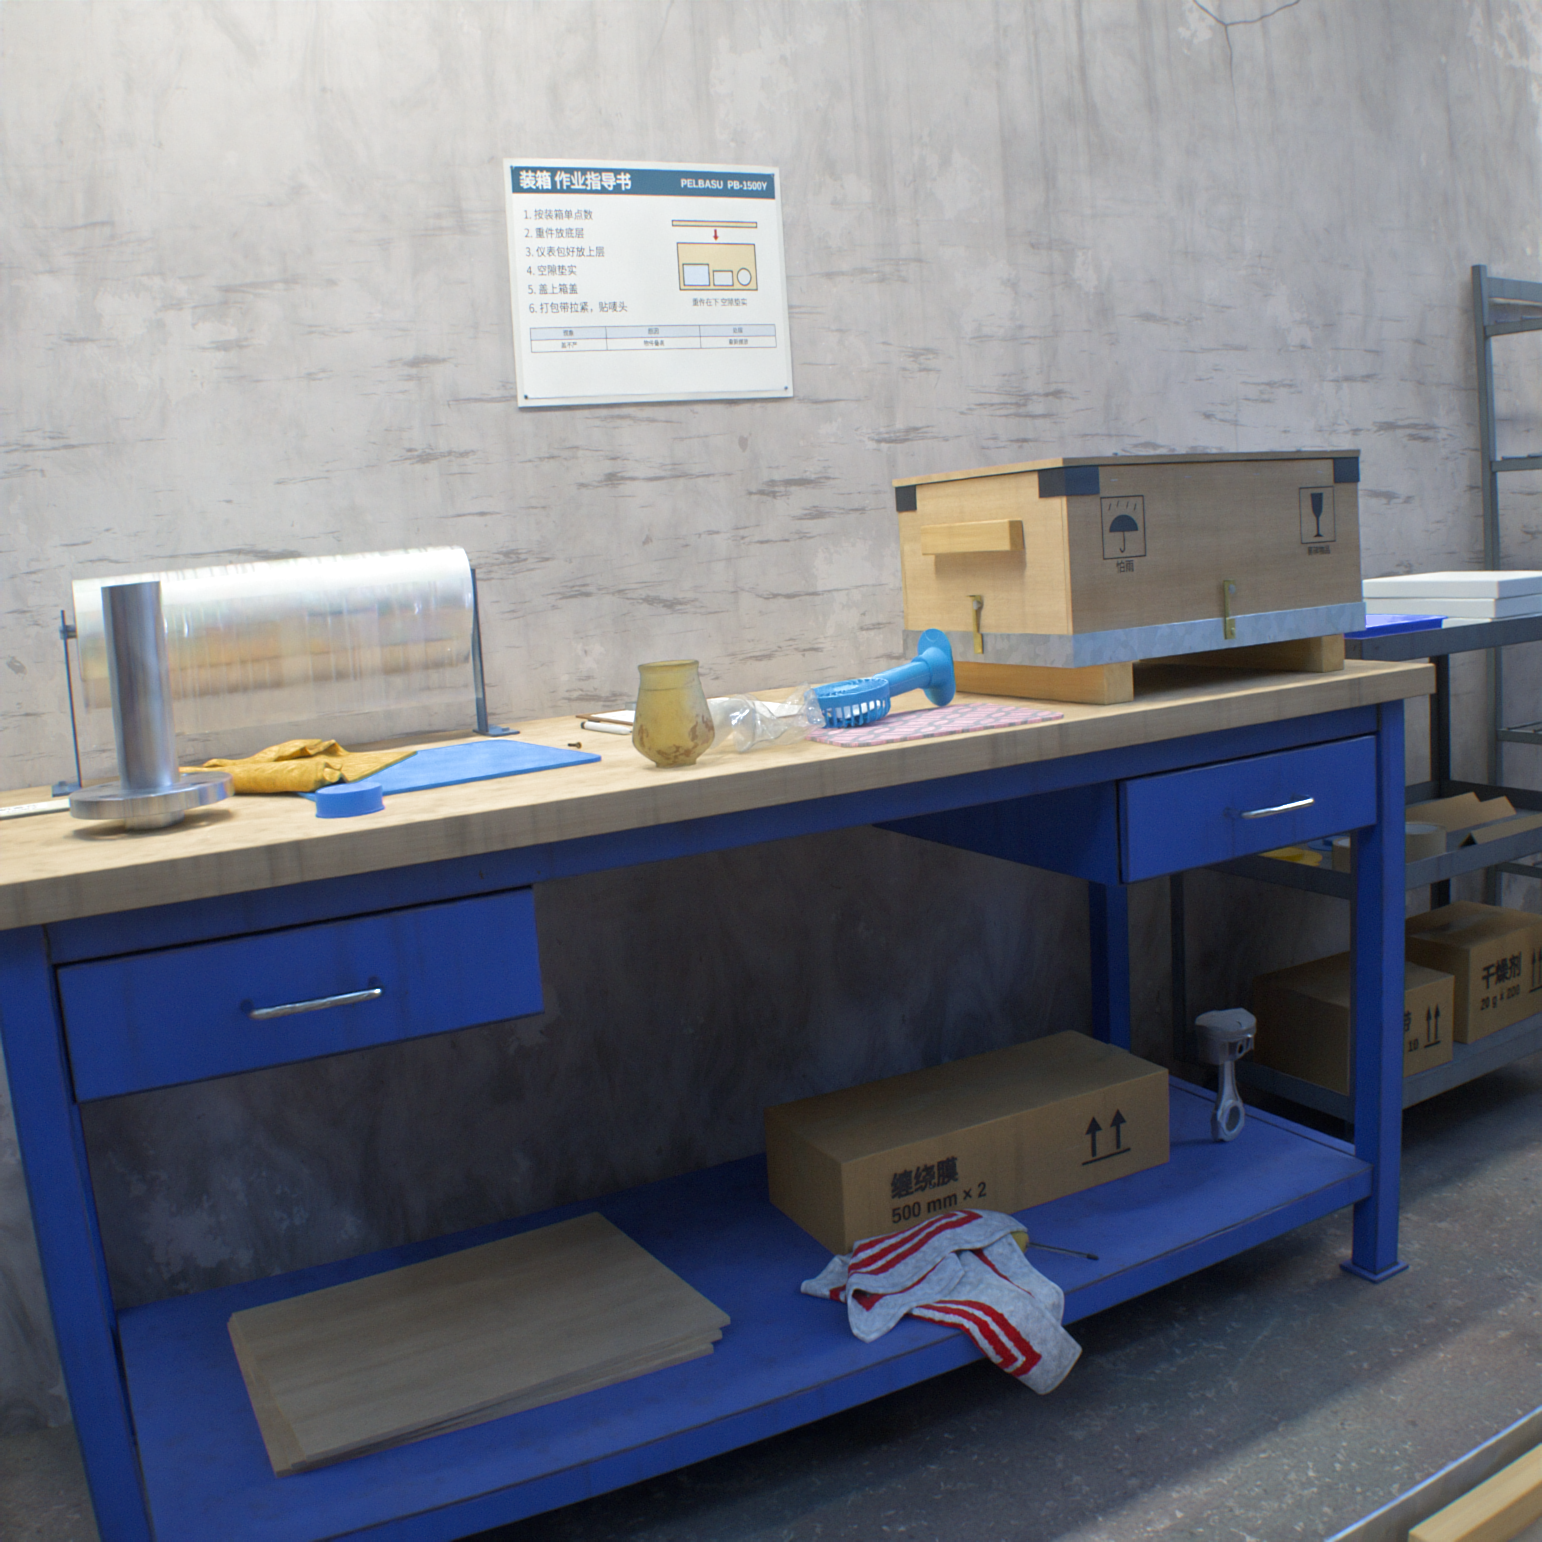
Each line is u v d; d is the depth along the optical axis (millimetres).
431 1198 2127
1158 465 1812
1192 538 1846
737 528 2275
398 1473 1505
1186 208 2639
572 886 2195
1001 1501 1665
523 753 1733
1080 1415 1825
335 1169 2058
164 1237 1950
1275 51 2720
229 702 1948
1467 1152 2445
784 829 1567
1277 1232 1973
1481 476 3075
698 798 1480
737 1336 1764
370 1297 1848
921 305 2395
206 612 1776
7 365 1779
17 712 1820
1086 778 1746
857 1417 1870
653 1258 1922
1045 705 1844
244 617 1798
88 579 1850
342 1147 2061
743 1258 1969
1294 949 2900
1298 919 2899
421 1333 1751
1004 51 2434
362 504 2011
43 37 1756
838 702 1717
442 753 1794
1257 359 2742
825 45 2280
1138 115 2574
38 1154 1238
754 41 2223
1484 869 3172
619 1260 1922
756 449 2279
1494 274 3062
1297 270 2778
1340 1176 2034
